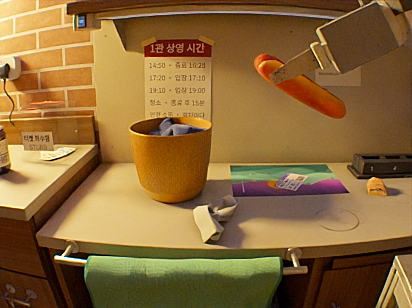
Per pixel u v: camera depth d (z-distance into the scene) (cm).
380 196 71.9
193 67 90.0
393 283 44.9
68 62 92.4
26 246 61.2
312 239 57.2
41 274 63.4
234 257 56.7
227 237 59.6
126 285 50.6
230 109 93.1
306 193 76.3
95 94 95.1
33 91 95.7
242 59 88.5
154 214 68.6
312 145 94.8
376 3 28.6
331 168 91.5
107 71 91.6
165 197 72.2
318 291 60.8
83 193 78.2
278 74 35.9
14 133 98.5
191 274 50.6
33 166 79.6
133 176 89.1
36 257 61.9
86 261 51.9
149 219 66.5
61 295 68.9
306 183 82.0
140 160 70.6
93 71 92.9
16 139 99.1
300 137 94.3
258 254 56.2
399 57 84.3
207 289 51.8
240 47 87.6
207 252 56.6
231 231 61.6
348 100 89.9
